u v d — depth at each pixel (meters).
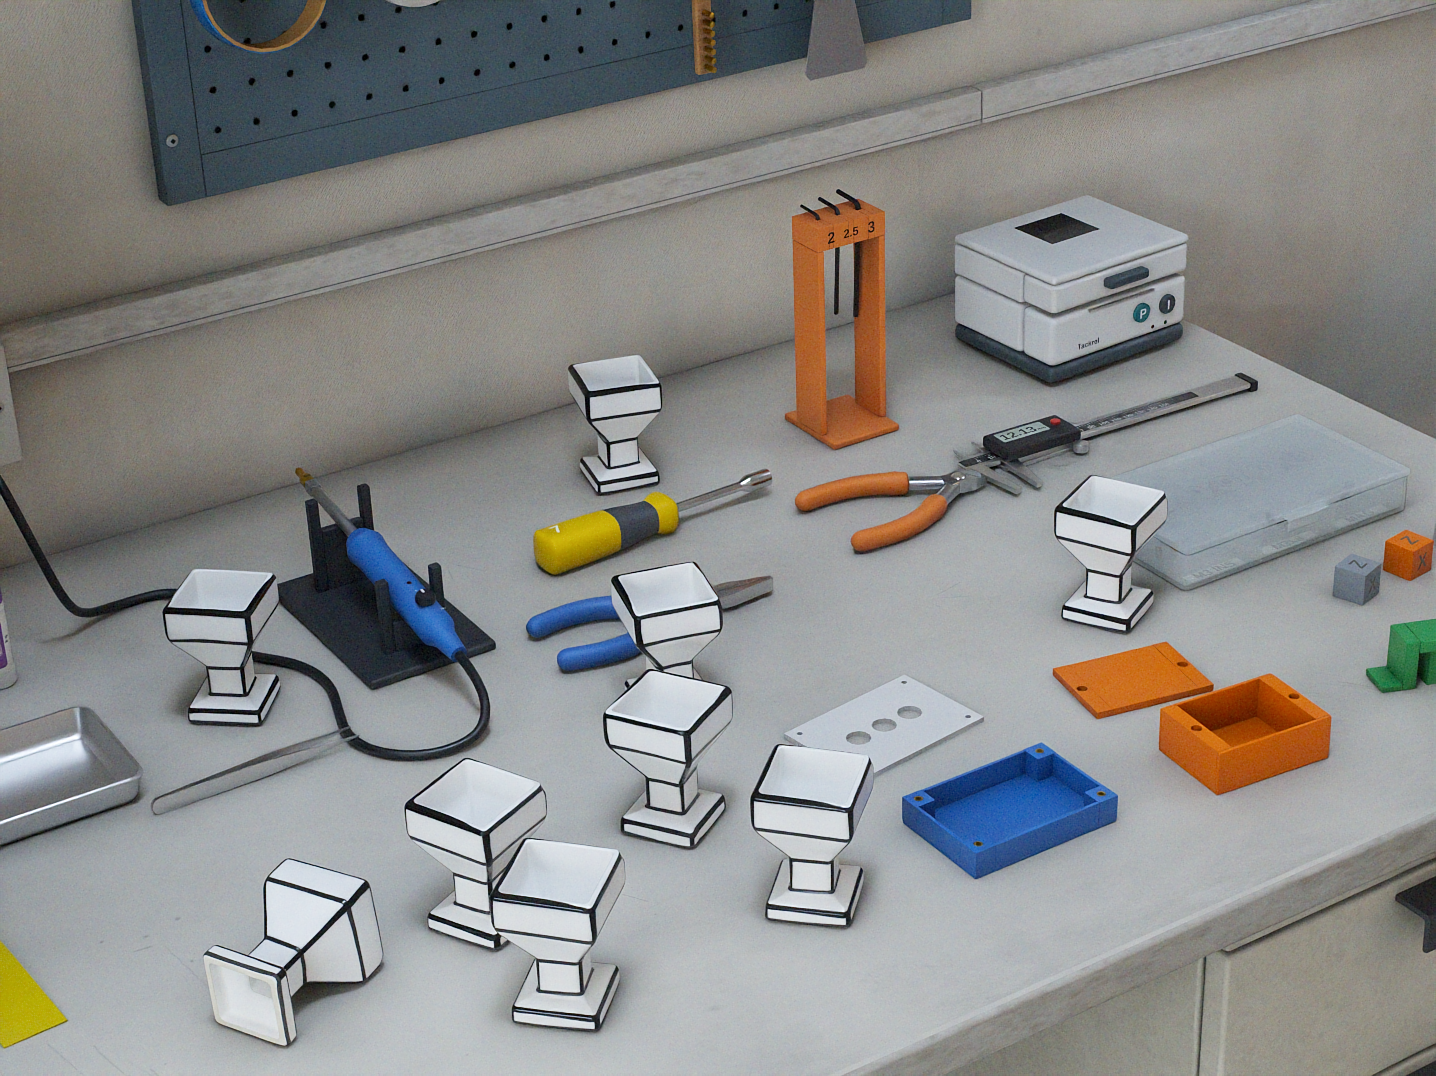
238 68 1.615
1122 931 1.302
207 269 1.672
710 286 1.886
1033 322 1.842
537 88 1.731
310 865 1.285
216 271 1.676
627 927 1.319
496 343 1.808
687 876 1.355
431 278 1.761
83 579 1.656
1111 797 1.376
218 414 1.715
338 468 1.778
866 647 1.550
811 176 1.897
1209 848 1.361
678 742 1.340
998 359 1.898
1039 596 1.596
